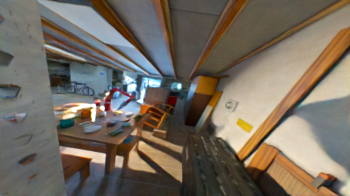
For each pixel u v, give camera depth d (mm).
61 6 679
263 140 703
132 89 6385
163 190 809
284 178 518
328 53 478
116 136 806
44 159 88
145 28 941
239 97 1121
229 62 1416
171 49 1261
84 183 770
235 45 983
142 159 1089
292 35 710
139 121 1160
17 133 68
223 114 1373
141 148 1260
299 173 459
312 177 421
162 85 6531
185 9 666
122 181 829
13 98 62
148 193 771
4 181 68
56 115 799
